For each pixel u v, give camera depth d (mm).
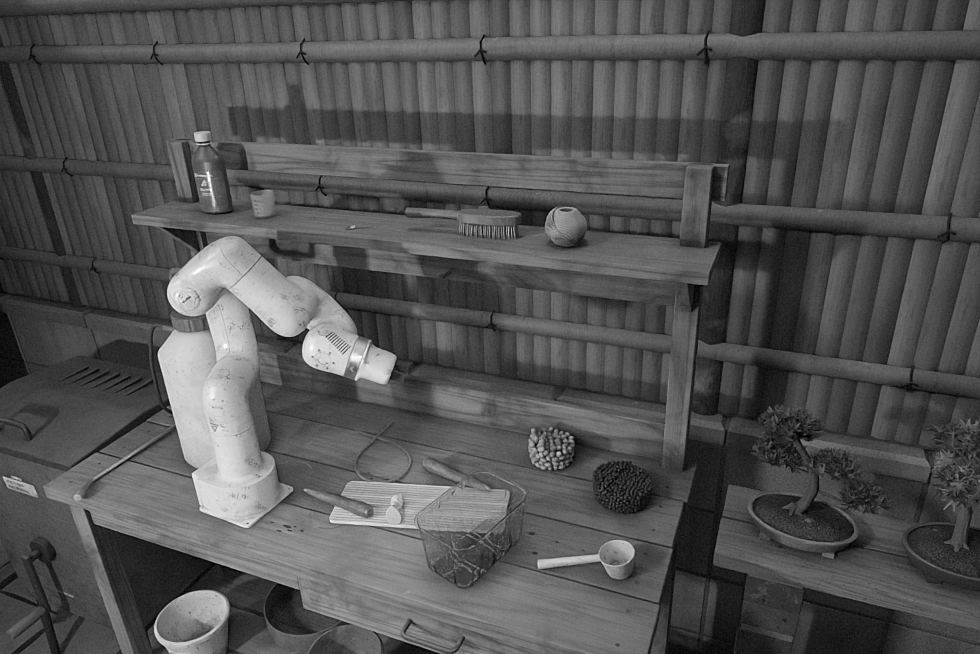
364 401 1733
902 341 1404
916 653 1645
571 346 1702
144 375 1957
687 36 1324
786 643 1313
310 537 1301
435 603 1148
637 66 1394
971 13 1160
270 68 1713
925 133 1248
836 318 1435
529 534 1288
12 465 1706
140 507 1397
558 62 1442
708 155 1403
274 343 2056
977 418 1415
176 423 1485
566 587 1169
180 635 1761
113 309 2306
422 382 1637
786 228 1397
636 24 1361
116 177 2054
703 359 1575
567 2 1391
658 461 1474
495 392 1575
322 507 1378
